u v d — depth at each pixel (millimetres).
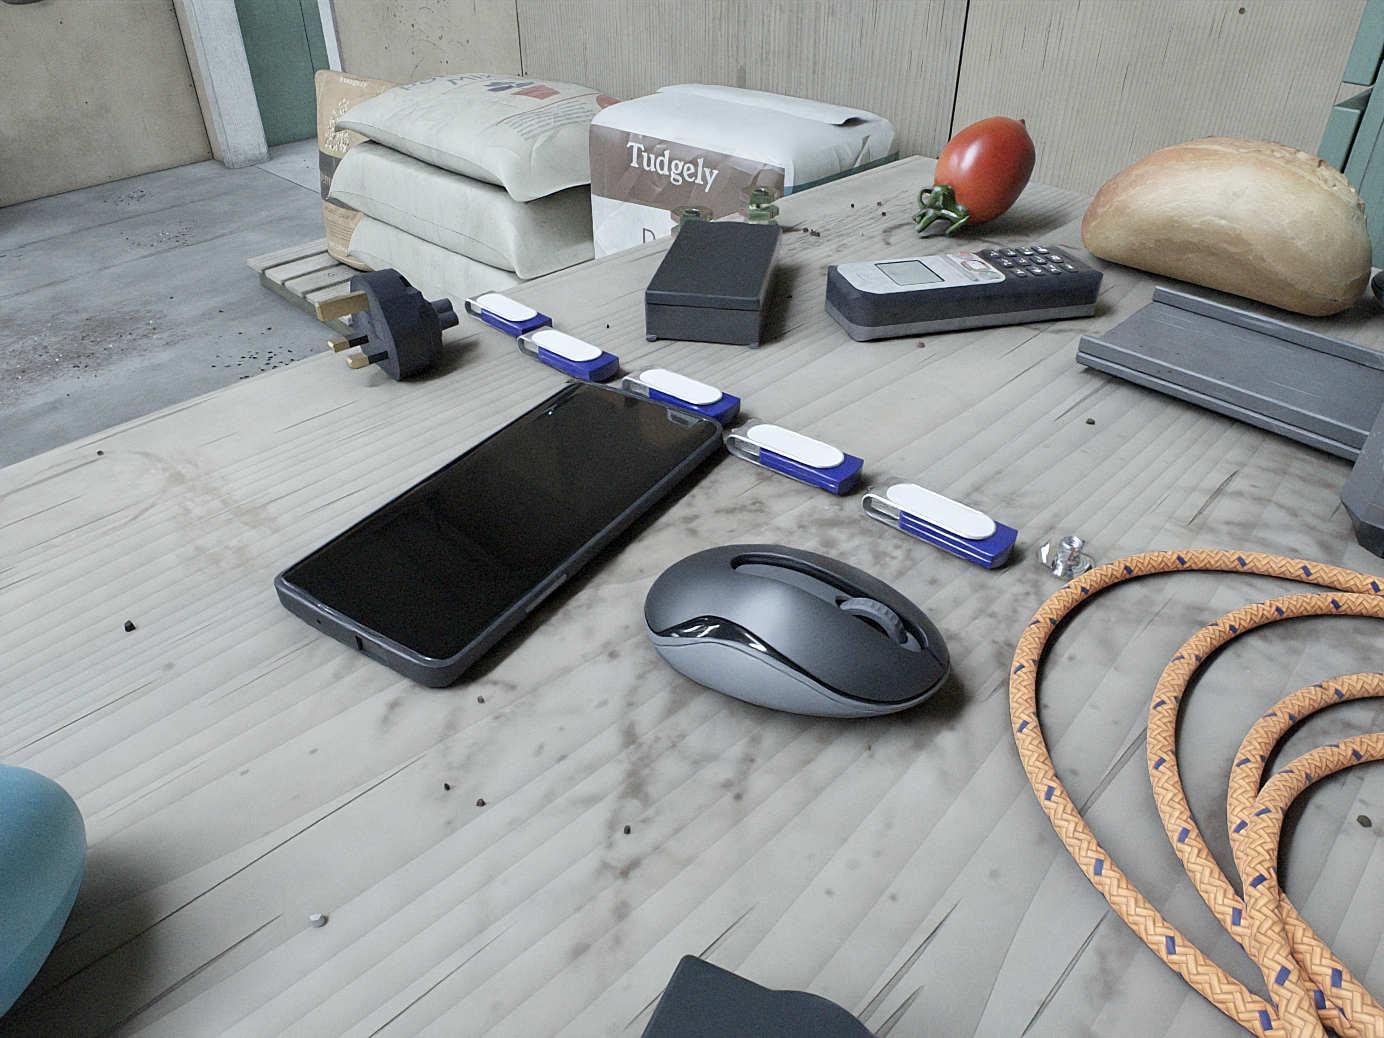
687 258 478
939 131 1551
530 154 1677
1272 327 431
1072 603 287
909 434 382
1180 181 468
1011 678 261
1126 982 194
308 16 4084
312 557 300
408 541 306
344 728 255
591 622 290
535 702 263
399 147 1930
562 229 1782
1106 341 409
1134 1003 191
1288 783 223
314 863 220
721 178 1404
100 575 309
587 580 307
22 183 3571
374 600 282
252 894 213
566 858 221
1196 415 395
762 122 1432
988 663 274
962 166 552
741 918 208
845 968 198
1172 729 243
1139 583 303
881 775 241
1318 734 250
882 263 473
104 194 3654
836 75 1647
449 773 242
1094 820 229
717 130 1417
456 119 1796
